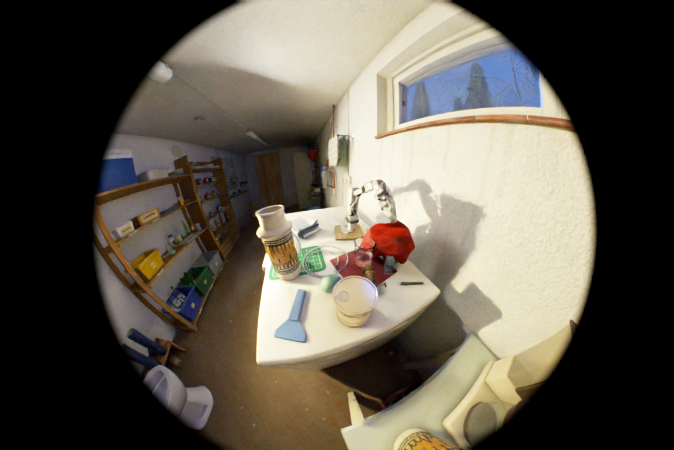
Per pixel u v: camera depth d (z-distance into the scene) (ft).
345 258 1.680
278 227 1.015
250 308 3.084
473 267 0.920
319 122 5.321
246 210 10.263
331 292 1.106
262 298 1.043
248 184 10.675
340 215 3.146
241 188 9.247
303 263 1.555
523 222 0.401
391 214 1.315
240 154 8.472
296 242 1.555
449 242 1.232
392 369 1.769
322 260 1.639
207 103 1.238
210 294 3.046
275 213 0.942
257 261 5.267
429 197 1.429
